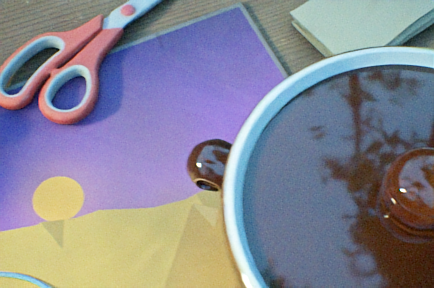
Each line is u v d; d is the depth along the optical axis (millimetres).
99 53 595
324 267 403
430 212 391
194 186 553
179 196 549
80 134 573
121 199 548
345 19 610
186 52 609
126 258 526
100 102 586
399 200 396
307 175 428
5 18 628
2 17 629
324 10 614
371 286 397
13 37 619
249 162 438
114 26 612
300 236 411
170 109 584
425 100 453
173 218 541
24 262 525
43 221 539
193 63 604
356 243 407
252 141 445
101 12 632
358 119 445
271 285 403
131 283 518
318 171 428
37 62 608
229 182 425
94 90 577
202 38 616
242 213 423
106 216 541
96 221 539
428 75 465
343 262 403
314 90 460
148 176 556
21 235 534
